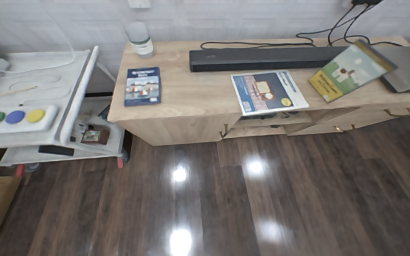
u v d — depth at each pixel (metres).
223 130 0.694
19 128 0.442
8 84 0.556
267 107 0.484
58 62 0.622
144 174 0.927
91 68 0.526
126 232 0.785
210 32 0.656
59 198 0.847
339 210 0.876
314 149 1.054
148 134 0.643
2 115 0.451
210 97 0.500
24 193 0.852
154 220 0.815
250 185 0.922
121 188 0.884
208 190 0.899
